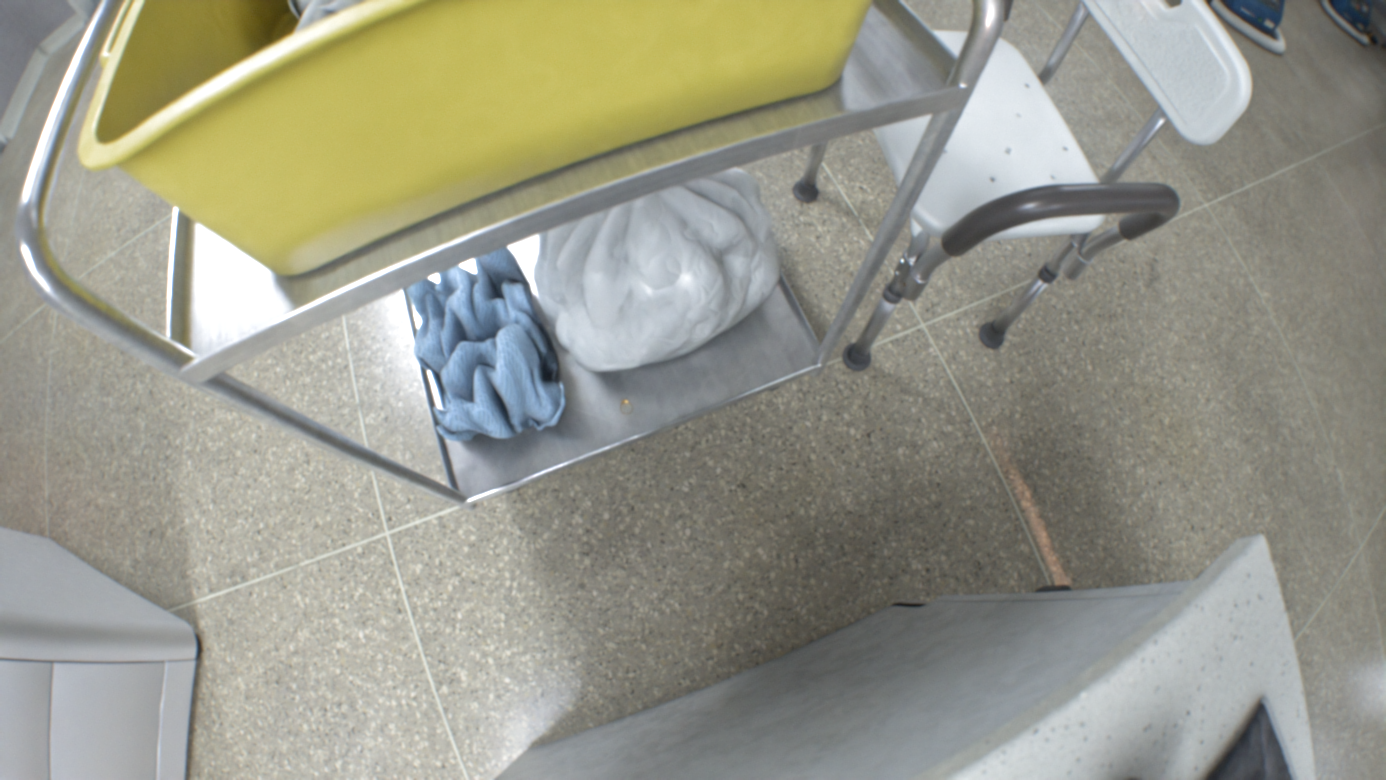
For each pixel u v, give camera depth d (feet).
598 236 2.271
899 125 2.484
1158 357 3.553
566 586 3.259
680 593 3.225
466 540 3.362
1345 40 5.630
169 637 2.826
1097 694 0.829
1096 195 1.722
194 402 3.737
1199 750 0.755
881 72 1.308
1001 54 2.672
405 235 1.195
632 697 3.041
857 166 4.141
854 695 1.770
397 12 0.709
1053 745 0.808
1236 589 0.857
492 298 2.996
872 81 1.297
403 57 0.790
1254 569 0.865
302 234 1.049
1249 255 3.832
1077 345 3.611
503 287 2.979
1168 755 0.764
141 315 4.042
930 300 3.758
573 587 3.256
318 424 1.619
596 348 2.606
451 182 1.115
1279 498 3.113
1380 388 3.305
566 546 3.335
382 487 3.484
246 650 3.138
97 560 3.332
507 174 1.165
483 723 3.004
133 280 4.181
